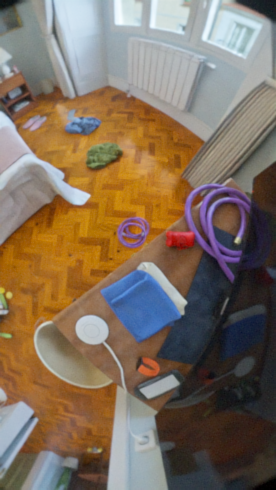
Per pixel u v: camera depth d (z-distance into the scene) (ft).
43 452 2.898
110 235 4.263
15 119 4.857
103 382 2.463
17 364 3.804
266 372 0.492
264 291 0.843
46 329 2.765
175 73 2.651
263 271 0.927
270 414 0.276
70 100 5.001
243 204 1.518
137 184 4.424
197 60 1.846
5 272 4.163
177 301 1.457
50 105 4.996
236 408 0.483
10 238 4.280
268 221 1.019
